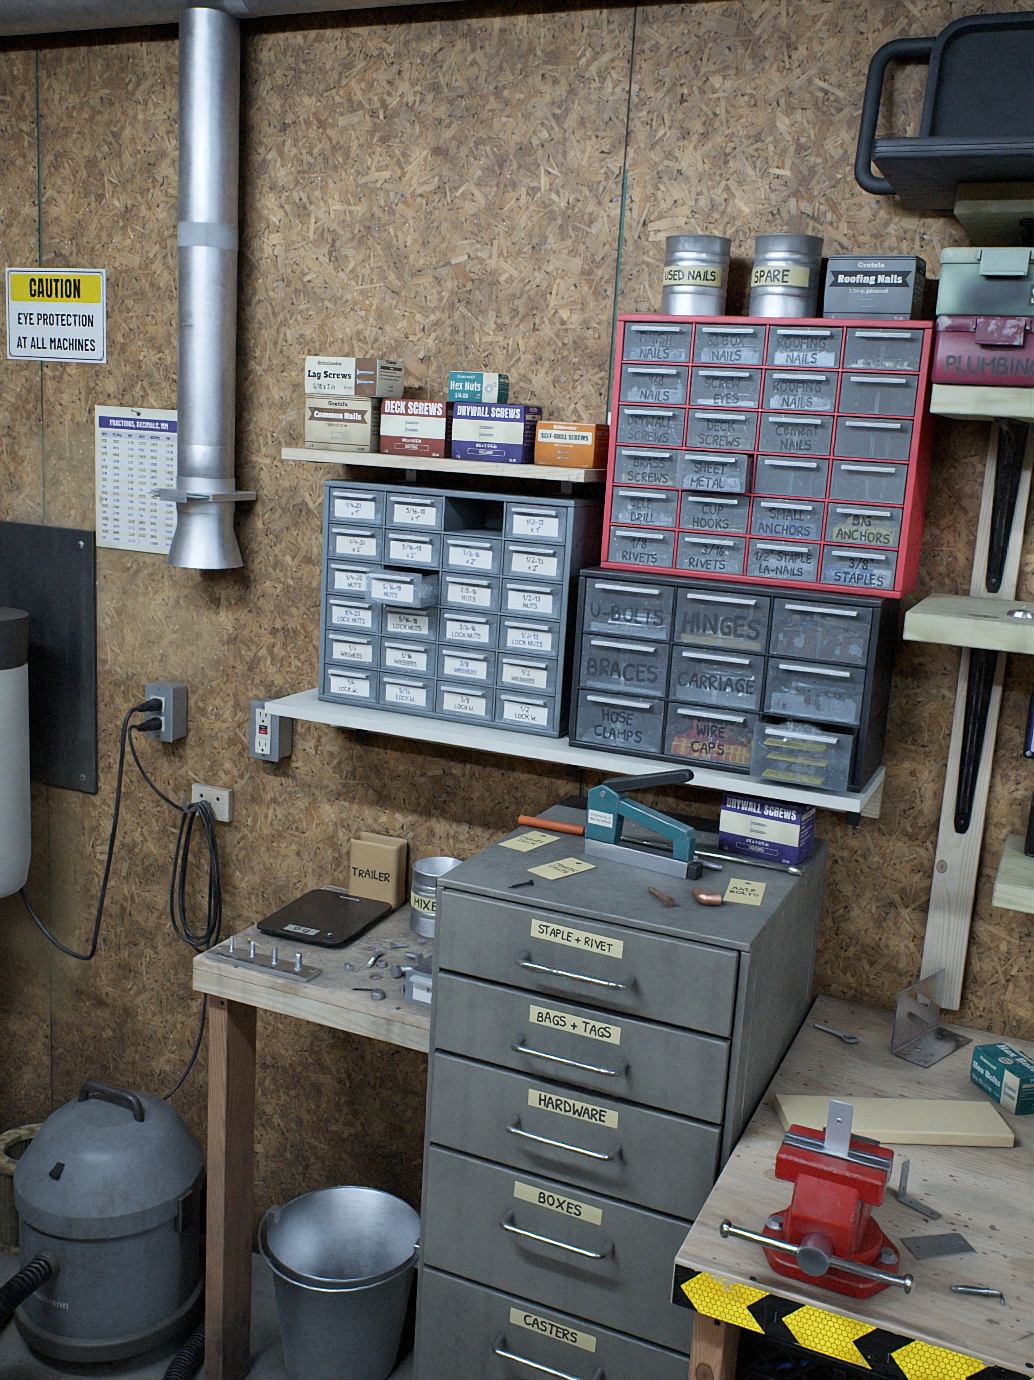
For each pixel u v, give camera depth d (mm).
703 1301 1459
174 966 2758
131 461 2586
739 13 1991
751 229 2035
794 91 1977
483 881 1813
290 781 2560
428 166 2236
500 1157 1835
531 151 2158
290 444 2436
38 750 2799
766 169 2012
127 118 2466
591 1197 1786
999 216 1634
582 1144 1778
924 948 2088
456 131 2205
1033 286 1607
